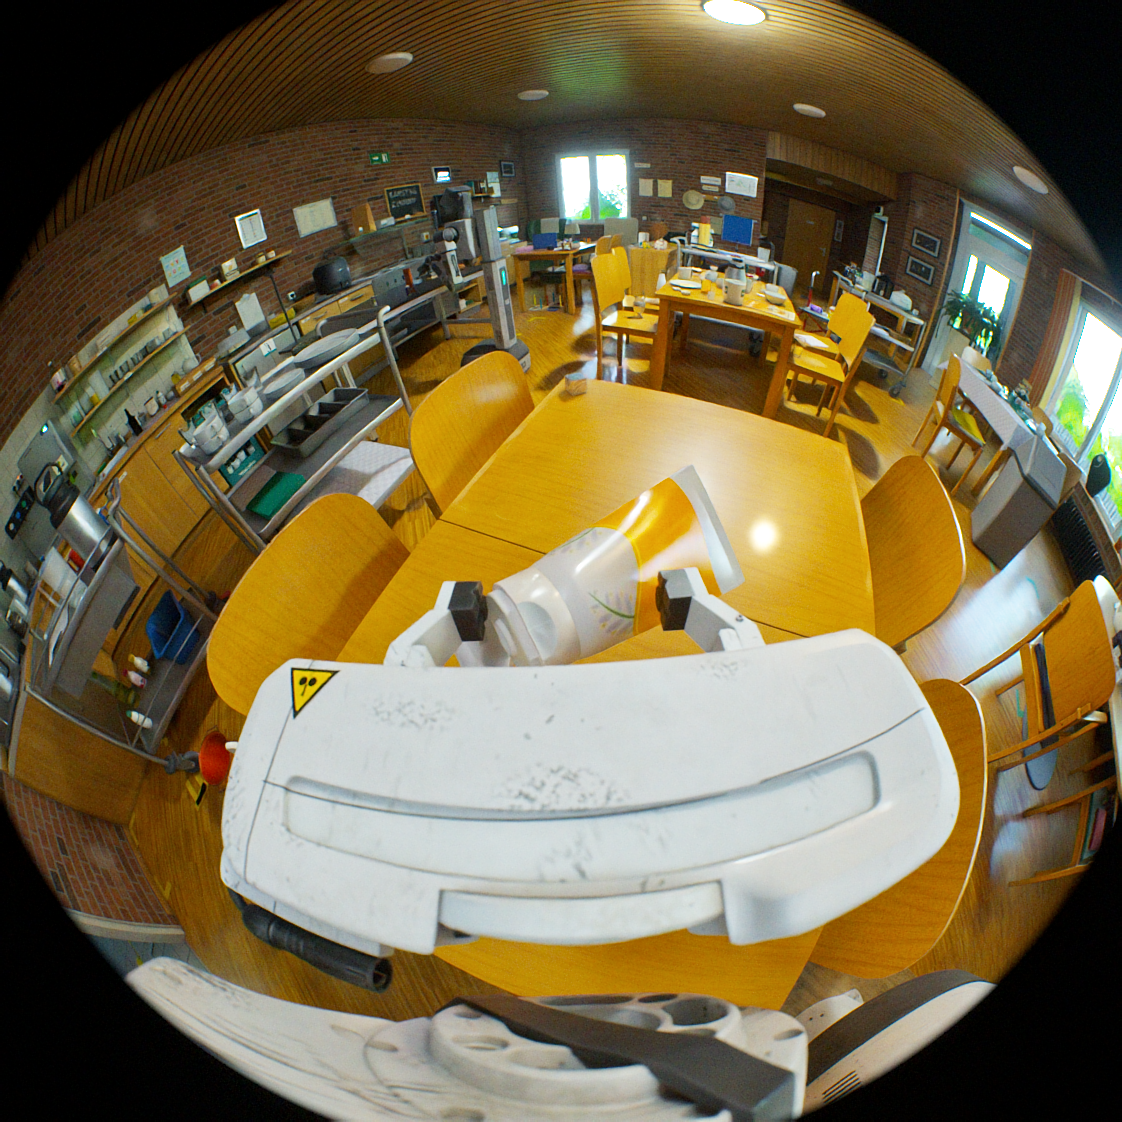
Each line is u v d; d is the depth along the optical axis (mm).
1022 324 1129
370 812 61
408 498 1801
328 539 543
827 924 229
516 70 1232
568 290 3278
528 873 52
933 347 2769
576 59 1073
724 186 3205
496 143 3143
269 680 86
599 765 69
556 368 2603
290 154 1240
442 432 725
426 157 2480
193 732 996
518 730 77
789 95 983
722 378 2431
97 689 723
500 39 679
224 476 1980
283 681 86
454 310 3511
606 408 851
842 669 78
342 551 572
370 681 87
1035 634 509
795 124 1611
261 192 1305
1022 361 1372
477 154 3038
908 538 527
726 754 67
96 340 670
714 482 671
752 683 80
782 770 61
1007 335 1510
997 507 1113
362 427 1257
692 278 1923
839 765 60
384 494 1426
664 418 814
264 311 2051
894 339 2012
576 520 631
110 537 549
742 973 189
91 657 451
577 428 803
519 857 55
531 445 774
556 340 2999
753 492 650
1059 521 1103
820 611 485
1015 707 712
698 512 175
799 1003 153
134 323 890
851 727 65
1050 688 355
